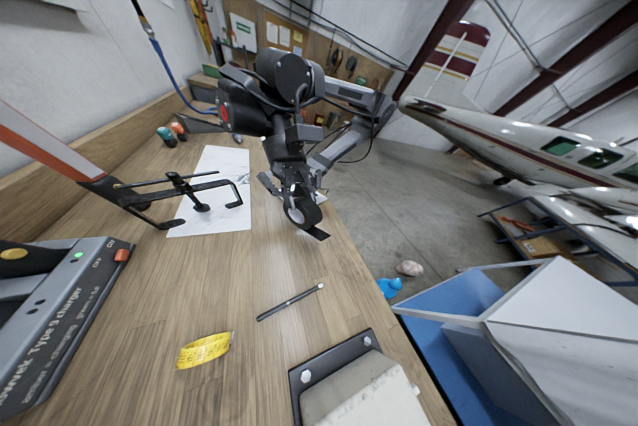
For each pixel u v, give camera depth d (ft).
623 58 18.778
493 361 2.256
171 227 1.043
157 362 0.624
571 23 13.695
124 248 0.838
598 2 12.781
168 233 1.019
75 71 1.159
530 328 1.339
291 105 0.716
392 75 13.678
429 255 5.402
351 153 11.828
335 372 0.715
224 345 0.621
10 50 0.852
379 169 10.807
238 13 8.679
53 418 0.489
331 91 0.762
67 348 0.569
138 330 0.673
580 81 20.405
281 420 0.601
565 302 2.222
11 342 0.475
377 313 1.001
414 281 4.386
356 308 0.989
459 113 10.575
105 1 1.499
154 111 1.915
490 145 10.928
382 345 0.877
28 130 0.575
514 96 19.323
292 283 0.998
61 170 0.699
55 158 0.653
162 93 2.261
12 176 0.780
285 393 0.653
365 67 12.602
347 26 10.333
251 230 1.215
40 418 0.484
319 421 0.493
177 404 0.566
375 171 10.284
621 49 17.311
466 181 15.165
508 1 11.282
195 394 0.592
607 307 2.406
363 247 4.836
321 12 9.506
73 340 0.590
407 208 7.582
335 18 9.876
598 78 20.728
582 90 22.181
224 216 1.241
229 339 0.658
